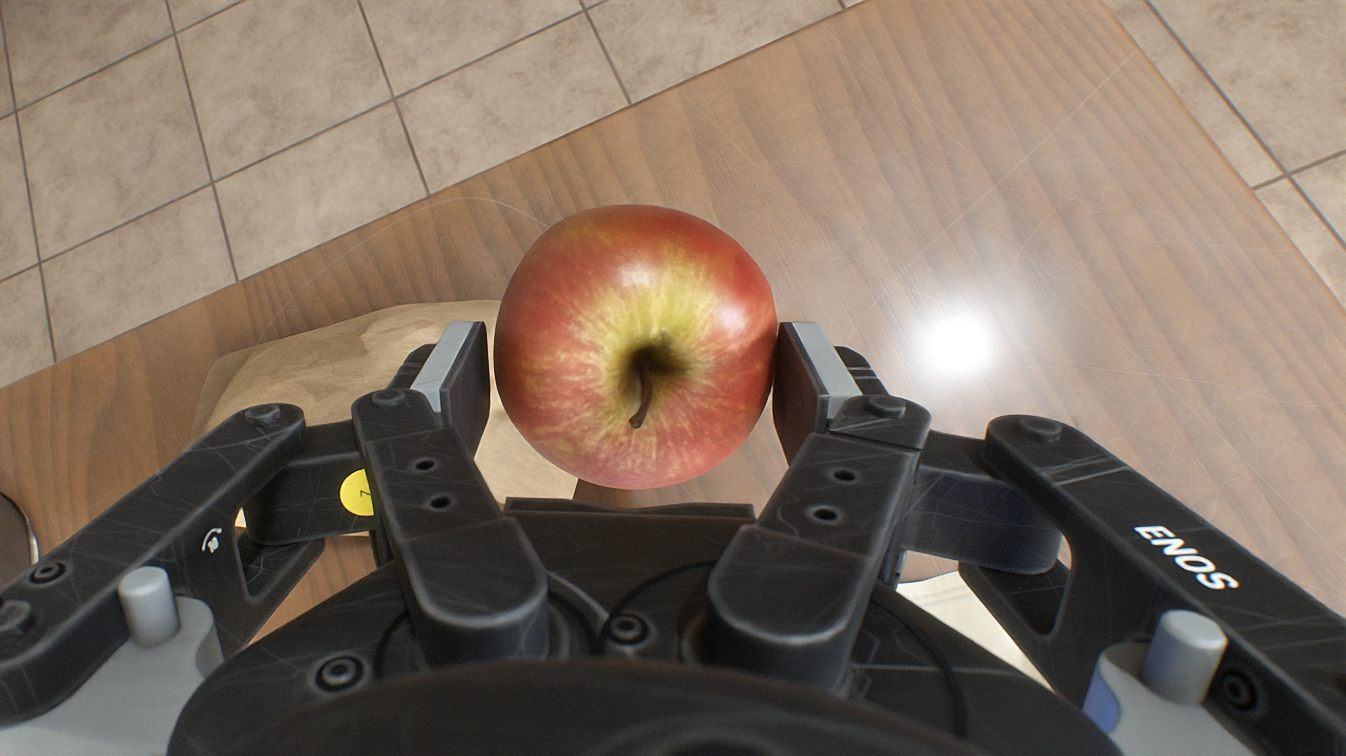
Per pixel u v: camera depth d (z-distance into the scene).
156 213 1.372
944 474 0.112
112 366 0.333
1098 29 0.282
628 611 0.082
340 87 1.361
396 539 0.084
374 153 1.309
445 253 0.314
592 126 0.315
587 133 0.315
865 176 0.286
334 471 0.123
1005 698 0.070
